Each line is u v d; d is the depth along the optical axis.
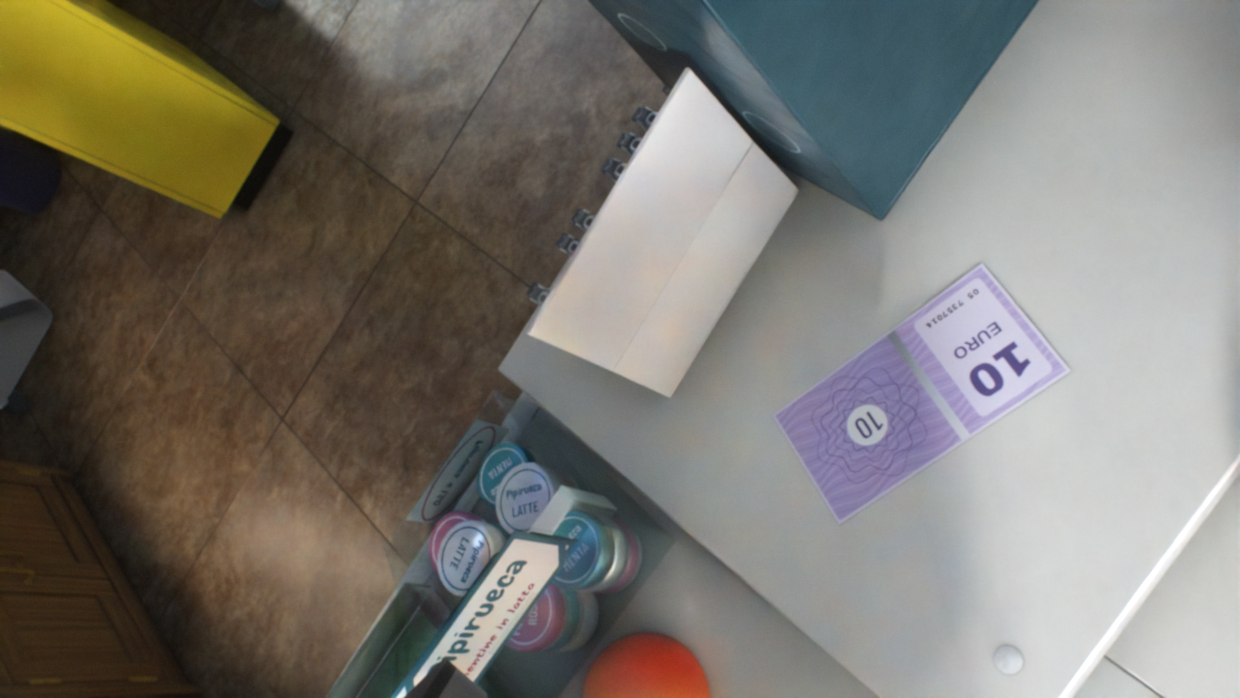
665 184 0.439
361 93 2.480
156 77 2.270
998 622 0.421
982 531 0.434
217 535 2.355
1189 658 0.411
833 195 0.513
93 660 2.135
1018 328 0.446
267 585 2.219
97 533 2.600
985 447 0.442
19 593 2.187
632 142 0.513
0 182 3.077
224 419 2.451
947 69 0.456
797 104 0.393
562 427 0.614
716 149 0.455
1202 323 0.408
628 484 0.578
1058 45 0.469
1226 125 0.421
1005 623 0.420
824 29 0.378
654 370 0.511
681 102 0.418
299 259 2.449
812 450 0.485
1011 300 0.450
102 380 2.794
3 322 0.108
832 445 0.480
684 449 0.524
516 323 2.013
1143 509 0.402
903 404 0.466
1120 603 0.399
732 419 0.513
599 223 0.419
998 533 0.430
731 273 0.518
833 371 0.489
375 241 2.311
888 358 0.475
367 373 2.215
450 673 0.115
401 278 2.232
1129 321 0.423
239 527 2.319
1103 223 0.438
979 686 0.419
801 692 0.494
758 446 0.501
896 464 0.461
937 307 0.468
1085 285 0.436
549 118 2.106
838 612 0.459
